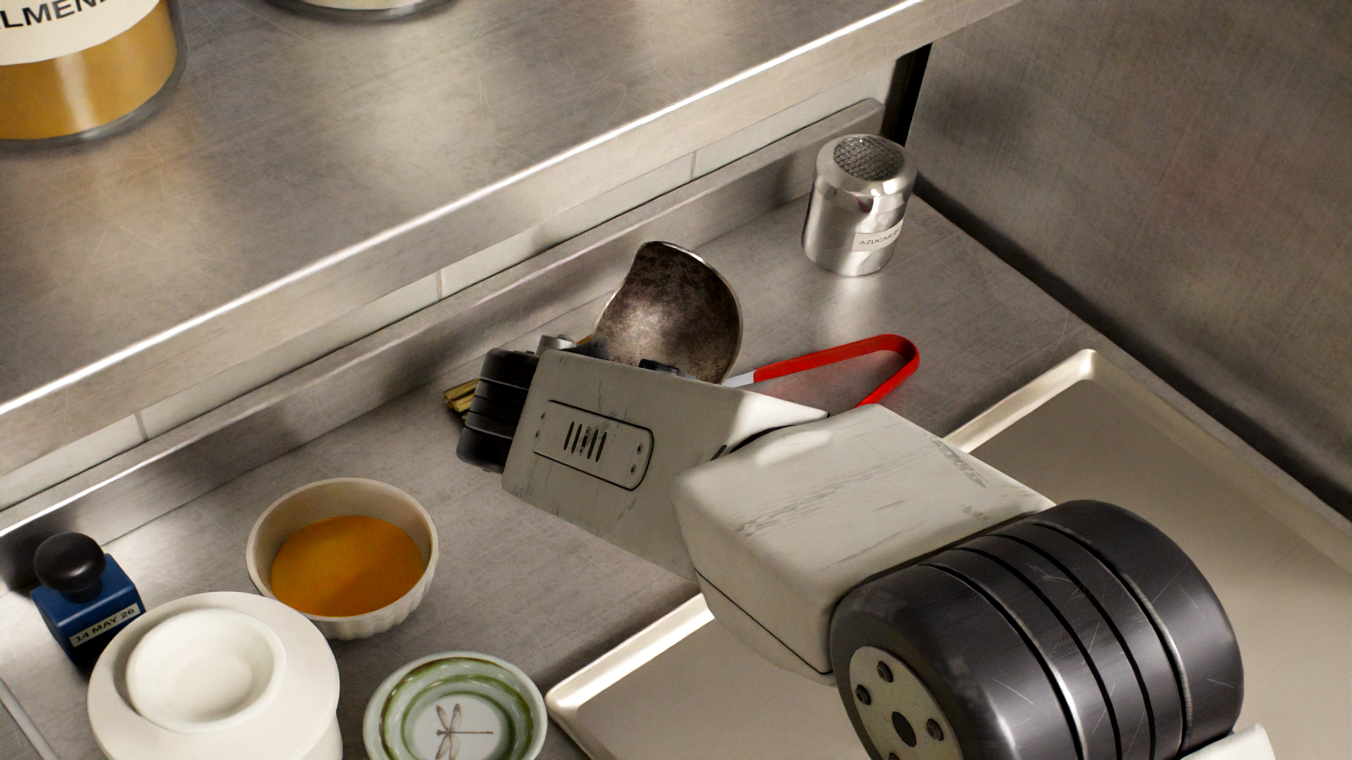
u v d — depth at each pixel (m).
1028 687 0.359
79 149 0.502
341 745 0.876
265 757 0.778
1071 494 1.031
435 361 1.042
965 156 1.157
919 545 0.418
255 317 0.476
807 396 1.072
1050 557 0.383
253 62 0.534
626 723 0.905
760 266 1.145
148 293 0.466
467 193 0.502
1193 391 1.106
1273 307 1.009
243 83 0.527
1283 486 1.031
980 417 1.049
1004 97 1.093
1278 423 1.059
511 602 0.954
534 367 0.678
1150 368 1.127
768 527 0.438
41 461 0.898
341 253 0.483
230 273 0.474
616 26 0.560
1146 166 1.028
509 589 0.960
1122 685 0.366
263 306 0.475
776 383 1.077
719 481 0.465
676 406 0.530
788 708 0.918
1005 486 0.439
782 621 0.433
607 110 0.532
